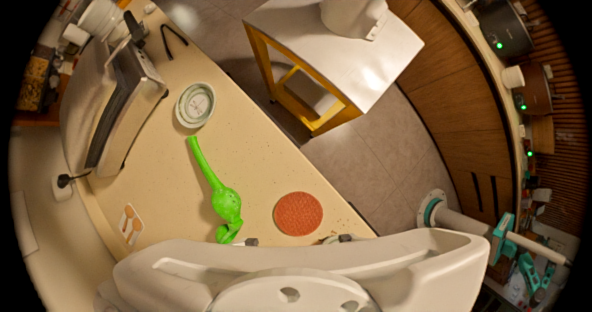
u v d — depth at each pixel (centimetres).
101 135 16.3
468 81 54.3
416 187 128.4
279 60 110.4
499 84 33.9
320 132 84.8
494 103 44.7
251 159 30.3
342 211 32.5
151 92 21.7
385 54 33.6
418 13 48.5
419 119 122.3
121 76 15.9
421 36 60.6
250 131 29.8
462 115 75.1
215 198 25.1
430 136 124.7
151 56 25.5
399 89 118.4
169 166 29.2
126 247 30.1
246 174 30.6
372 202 126.4
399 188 127.0
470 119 70.0
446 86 72.8
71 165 10.2
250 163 30.4
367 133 120.4
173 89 27.5
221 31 103.2
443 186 131.4
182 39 24.4
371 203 126.4
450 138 100.1
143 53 21.3
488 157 68.9
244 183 30.7
